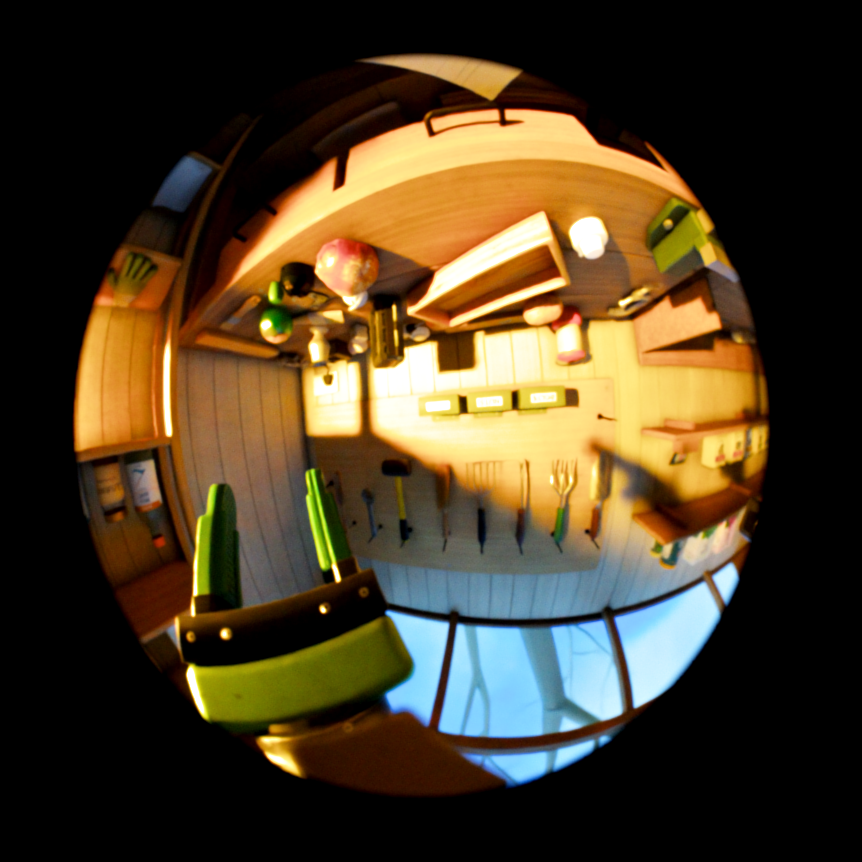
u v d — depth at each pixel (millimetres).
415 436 757
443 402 585
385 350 440
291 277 271
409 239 268
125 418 243
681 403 464
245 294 308
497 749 240
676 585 463
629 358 525
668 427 470
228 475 562
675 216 92
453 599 790
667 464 500
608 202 147
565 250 273
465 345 687
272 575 660
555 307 416
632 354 520
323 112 243
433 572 804
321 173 206
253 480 656
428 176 163
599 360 561
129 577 160
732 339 288
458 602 785
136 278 149
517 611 712
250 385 664
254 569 591
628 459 554
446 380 718
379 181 172
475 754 251
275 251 234
